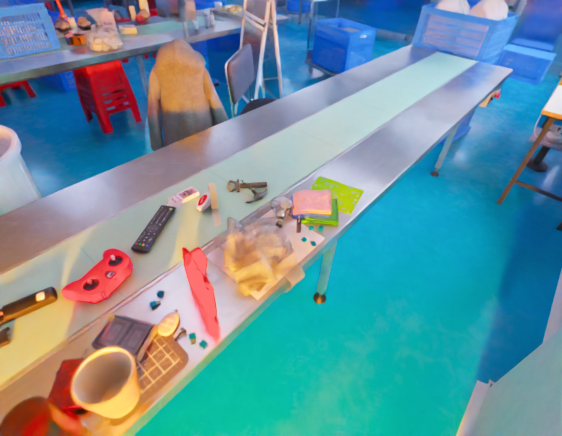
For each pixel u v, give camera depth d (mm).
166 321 760
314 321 1628
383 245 2040
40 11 2089
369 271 1880
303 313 1658
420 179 2602
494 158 2904
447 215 2286
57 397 616
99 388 635
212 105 1707
